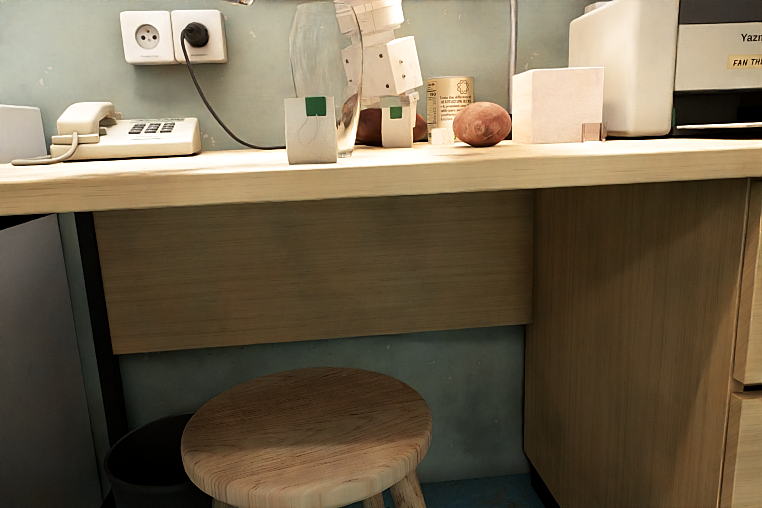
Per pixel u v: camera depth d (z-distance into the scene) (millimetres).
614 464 861
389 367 1226
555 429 1084
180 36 922
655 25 738
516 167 499
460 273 1134
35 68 1034
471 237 1121
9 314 894
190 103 1074
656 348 731
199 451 617
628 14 748
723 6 741
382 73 867
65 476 1044
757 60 758
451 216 1108
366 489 566
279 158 656
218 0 1043
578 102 767
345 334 1135
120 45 1041
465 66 1113
